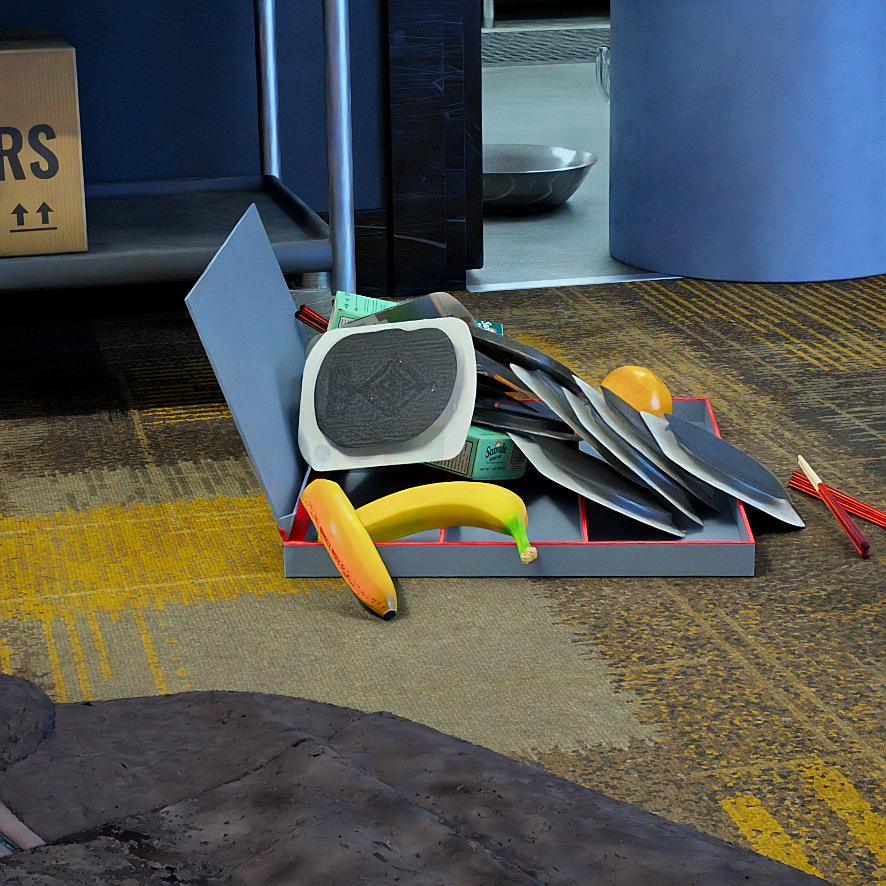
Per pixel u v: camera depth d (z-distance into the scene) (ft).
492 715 4.911
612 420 6.211
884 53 9.197
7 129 7.267
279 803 4.323
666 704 4.956
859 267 9.425
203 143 8.898
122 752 4.630
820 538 6.074
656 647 5.297
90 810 4.366
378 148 9.088
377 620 5.506
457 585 5.748
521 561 5.783
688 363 8.040
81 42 8.662
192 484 6.665
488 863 4.029
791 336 8.430
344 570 5.555
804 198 9.264
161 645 5.362
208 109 8.864
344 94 7.140
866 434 7.084
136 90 8.770
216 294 5.980
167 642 5.381
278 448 6.089
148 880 4.074
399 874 4.016
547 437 6.927
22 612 5.603
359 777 4.385
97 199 8.519
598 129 14.110
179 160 8.894
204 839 4.249
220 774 4.505
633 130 9.586
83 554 6.041
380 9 8.925
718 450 6.317
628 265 9.815
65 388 7.828
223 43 8.804
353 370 6.290
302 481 6.259
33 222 7.378
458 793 4.378
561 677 5.121
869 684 5.051
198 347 8.409
